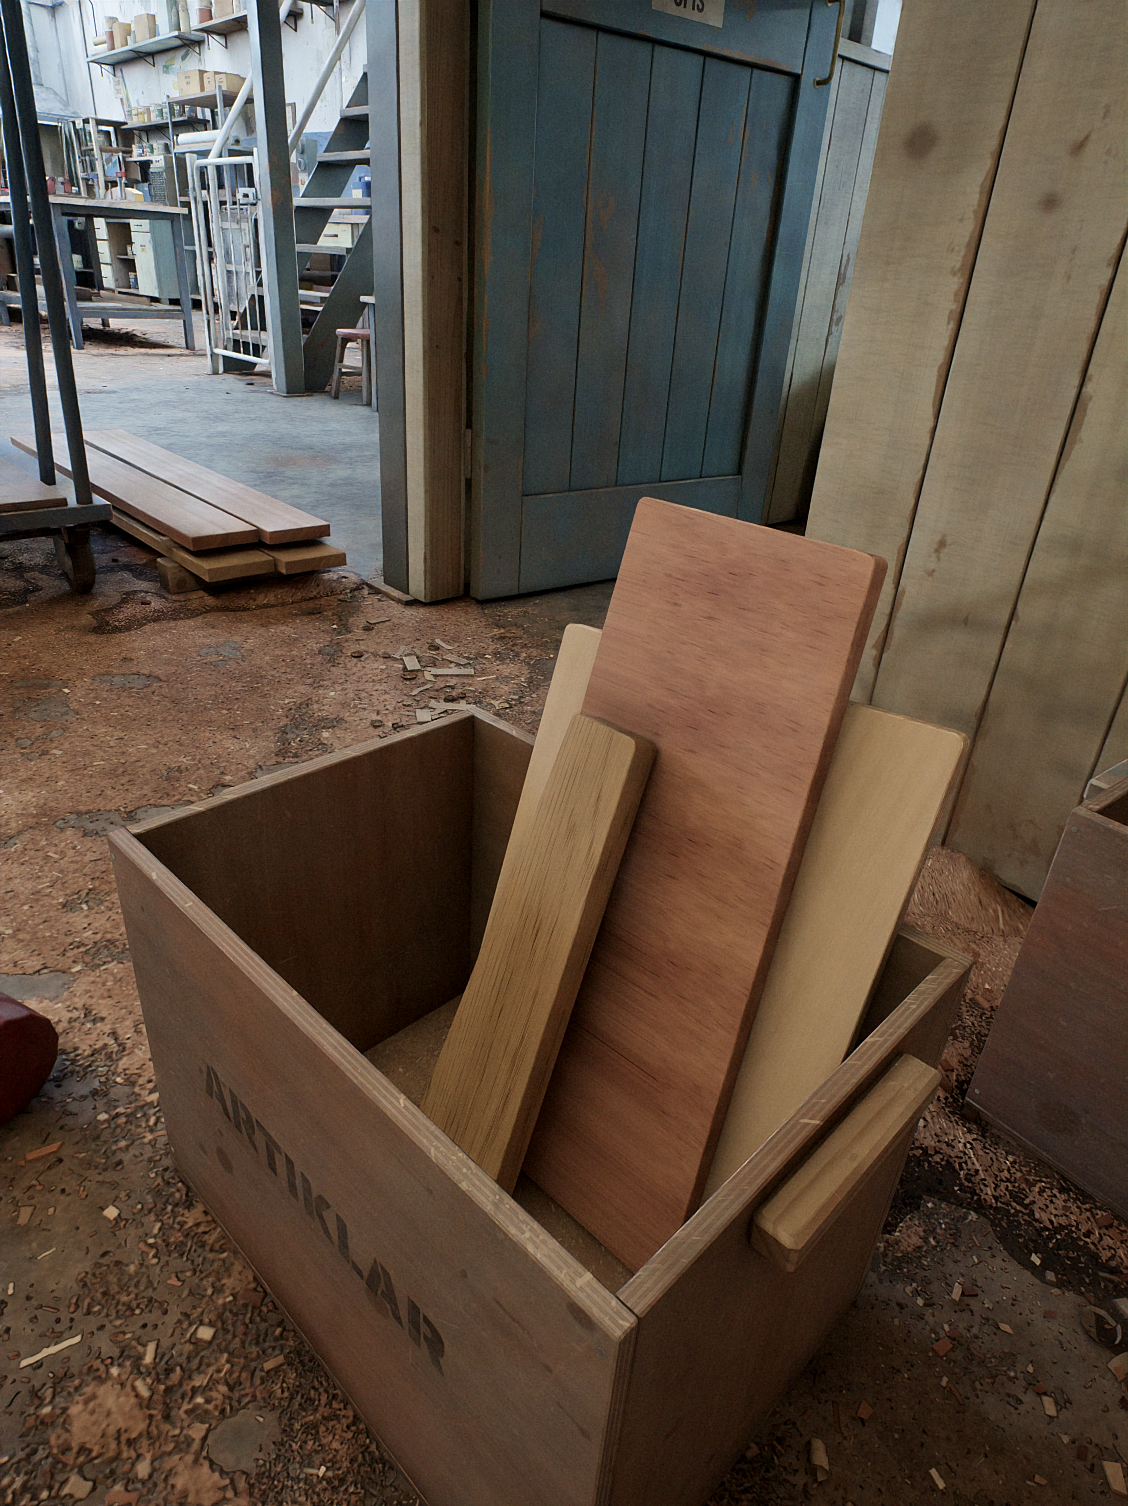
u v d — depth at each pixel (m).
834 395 1.080
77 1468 0.531
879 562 0.495
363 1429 0.557
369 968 0.771
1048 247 0.876
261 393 4.441
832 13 1.808
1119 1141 0.701
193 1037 0.567
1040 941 0.711
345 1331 0.530
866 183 2.342
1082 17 0.809
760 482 2.231
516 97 1.513
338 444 3.387
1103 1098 0.703
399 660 1.616
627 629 0.602
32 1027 0.723
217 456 3.070
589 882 0.585
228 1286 0.629
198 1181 0.668
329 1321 0.546
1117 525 0.897
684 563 0.569
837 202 2.298
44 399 1.717
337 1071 0.421
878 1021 0.557
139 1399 0.564
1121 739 0.947
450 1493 0.486
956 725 1.077
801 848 0.545
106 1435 0.546
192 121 9.202
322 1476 0.534
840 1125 0.417
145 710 1.388
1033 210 0.877
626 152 1.682
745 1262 0.399
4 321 6.569
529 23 1.478
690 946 0.587
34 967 0.890
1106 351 0.864
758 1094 0.584
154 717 1.369
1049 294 0.886
